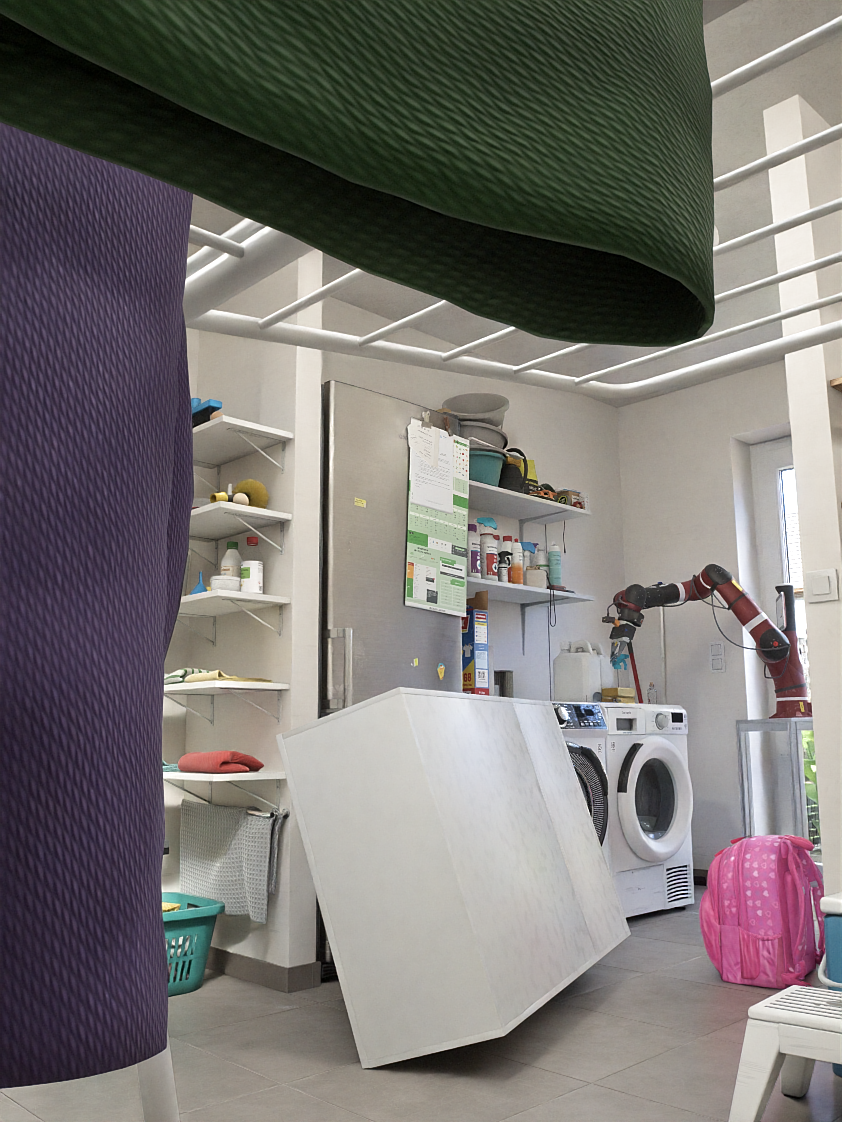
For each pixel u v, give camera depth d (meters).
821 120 2.863
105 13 0.080
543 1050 2.229
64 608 0.191
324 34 0.098
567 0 0.125
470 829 2.256
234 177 0.100
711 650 4.845
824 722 2.512
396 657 3.186
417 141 0.104
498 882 2.278
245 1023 2.462
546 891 2.525
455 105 0.108
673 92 0.135
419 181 0.103
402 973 2.109
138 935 0.188
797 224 0.450
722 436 4.947
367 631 3.118
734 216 3.432
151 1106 0.422
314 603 3.018
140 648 0.203
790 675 4.332
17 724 0.179
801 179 2.728
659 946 3.334
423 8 0.109
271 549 3.074
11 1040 0.167
